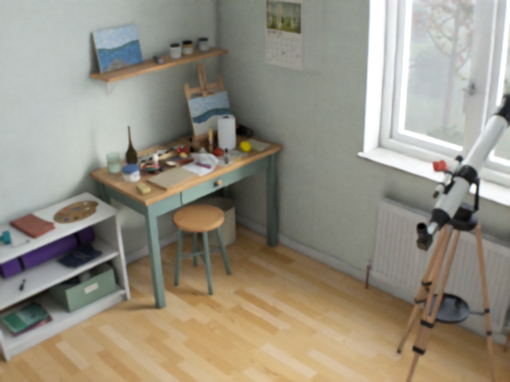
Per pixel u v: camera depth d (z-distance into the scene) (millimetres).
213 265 3890
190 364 3027
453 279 3092
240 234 4251
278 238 4127
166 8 3523
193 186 3375
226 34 3838
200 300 3542
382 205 3281
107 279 3420
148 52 3532
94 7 3160
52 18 2994
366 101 3229
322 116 3497
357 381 2888
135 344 3170
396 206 3221
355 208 3552
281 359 3057
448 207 2144
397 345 3126
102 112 3424
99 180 3398
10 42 2860
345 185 3549
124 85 3480
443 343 3119
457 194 2169
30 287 3052
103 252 3381
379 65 3212
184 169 3422
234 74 3912
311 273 3787
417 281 3274
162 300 3450
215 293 3606
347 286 3647
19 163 3116
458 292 3098
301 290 3621
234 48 3829
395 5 3062
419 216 3124
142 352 3110
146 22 3450
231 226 4078
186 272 3817
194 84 3882
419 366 2964
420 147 3291
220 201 4198
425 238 2081
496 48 2764
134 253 3922
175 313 3426
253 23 3635
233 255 3998
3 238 2900
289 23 3425
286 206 3980
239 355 3091
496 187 2938
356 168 3445
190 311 3443
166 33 3585
